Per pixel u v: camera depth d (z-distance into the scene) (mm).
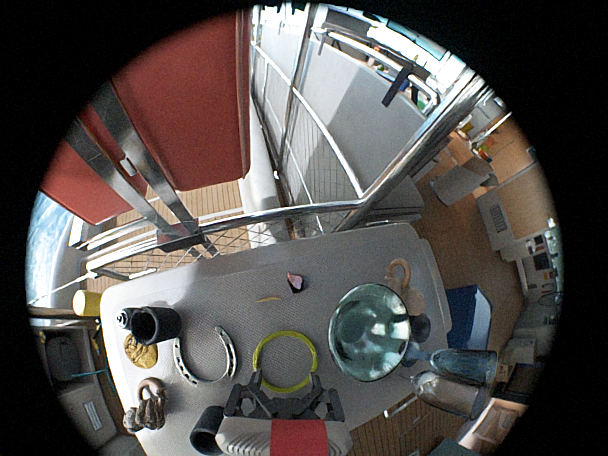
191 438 160
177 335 256
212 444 179
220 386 246
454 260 1290
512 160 1496
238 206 1541
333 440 74
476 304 826
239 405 171
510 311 1470
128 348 217
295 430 80
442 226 1358
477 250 1460
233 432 75
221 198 1530
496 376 1146
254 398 177
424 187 1447
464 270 1301
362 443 785
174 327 237
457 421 920
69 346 457
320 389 198
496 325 1297
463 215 1544
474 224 1584
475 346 751
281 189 1085
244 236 1226
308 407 163
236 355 266
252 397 193
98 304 253
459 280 1250
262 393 178
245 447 72
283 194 1078
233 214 1250
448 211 1459
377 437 808
